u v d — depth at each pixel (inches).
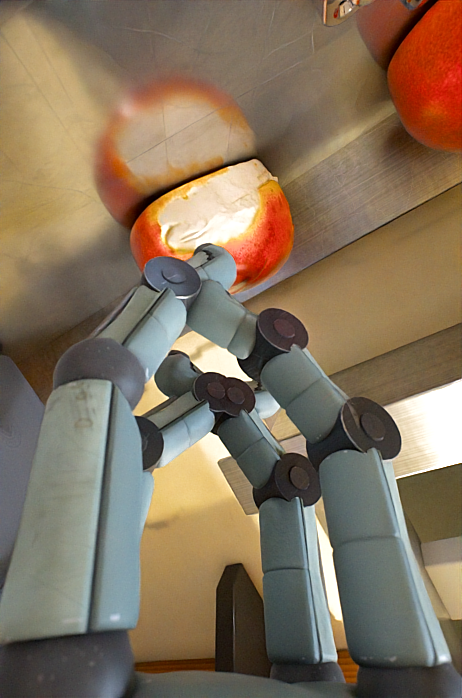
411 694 2.34
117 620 2.02
